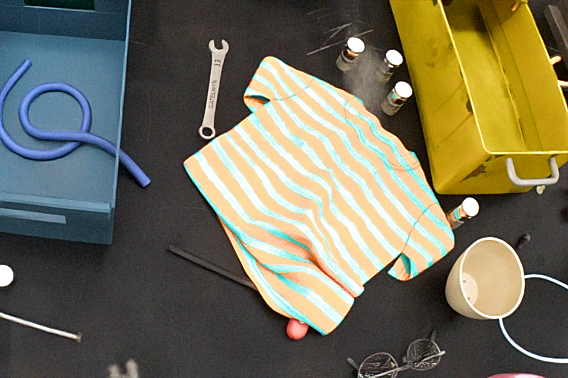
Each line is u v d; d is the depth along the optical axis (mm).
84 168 619
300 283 493
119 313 505
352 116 656
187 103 685
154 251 552
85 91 695
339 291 479
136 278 531
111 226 505
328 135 626
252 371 455
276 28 771
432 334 450
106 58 732
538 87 577
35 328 494
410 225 547
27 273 535
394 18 778
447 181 551
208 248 552
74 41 753
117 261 545
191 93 696
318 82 699
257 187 589
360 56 731
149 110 679
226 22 780
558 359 407
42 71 718
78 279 531
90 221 499
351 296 479
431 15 656
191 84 705
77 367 466
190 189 602
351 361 446
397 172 599
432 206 560
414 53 694
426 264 501
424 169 601
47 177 611
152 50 746
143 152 637
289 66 718
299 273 499
